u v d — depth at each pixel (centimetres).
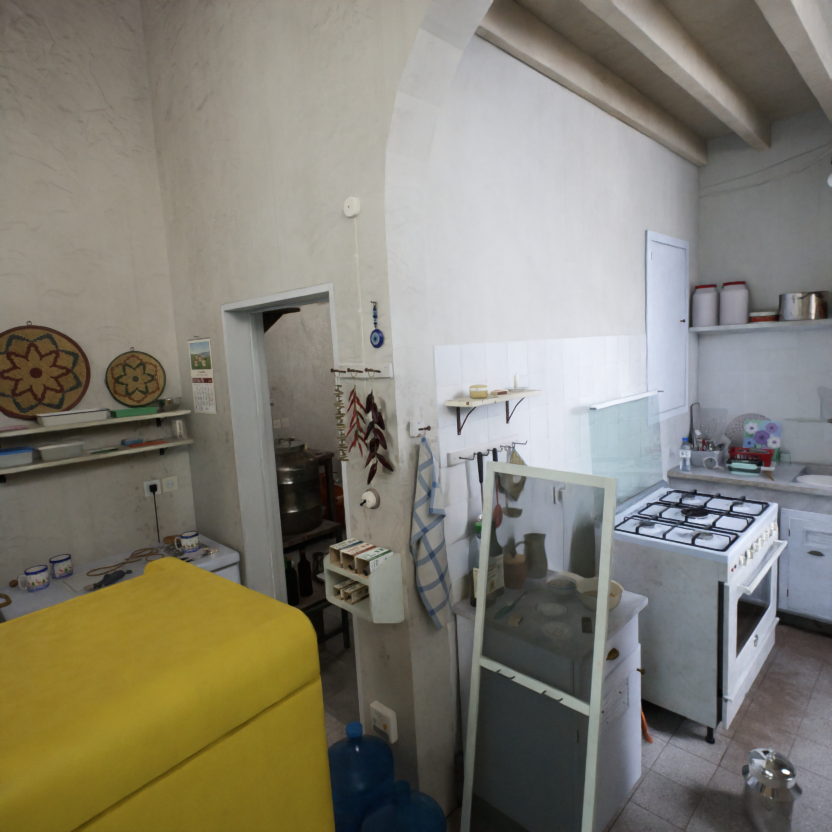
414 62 162.9
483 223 212.7
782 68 279.0
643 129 306.5
